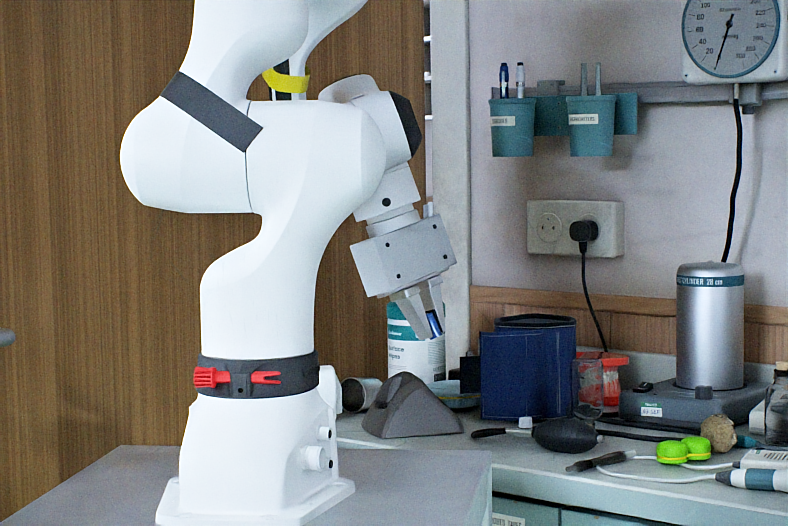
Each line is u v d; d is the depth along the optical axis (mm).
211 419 1412
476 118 2401
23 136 1798
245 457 1373
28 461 1825
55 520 1393
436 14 2420
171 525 1365
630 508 1627
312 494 1438
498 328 2009
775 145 2060
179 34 2000
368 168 1429
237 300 1430
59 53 1837
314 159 1414
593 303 2266
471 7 2390
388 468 1588
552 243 2282
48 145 1829
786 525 1504
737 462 1662
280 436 1395
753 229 2093
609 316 2253
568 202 2257
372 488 1499
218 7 1430
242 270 1429
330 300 2279
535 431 1816
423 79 2448
